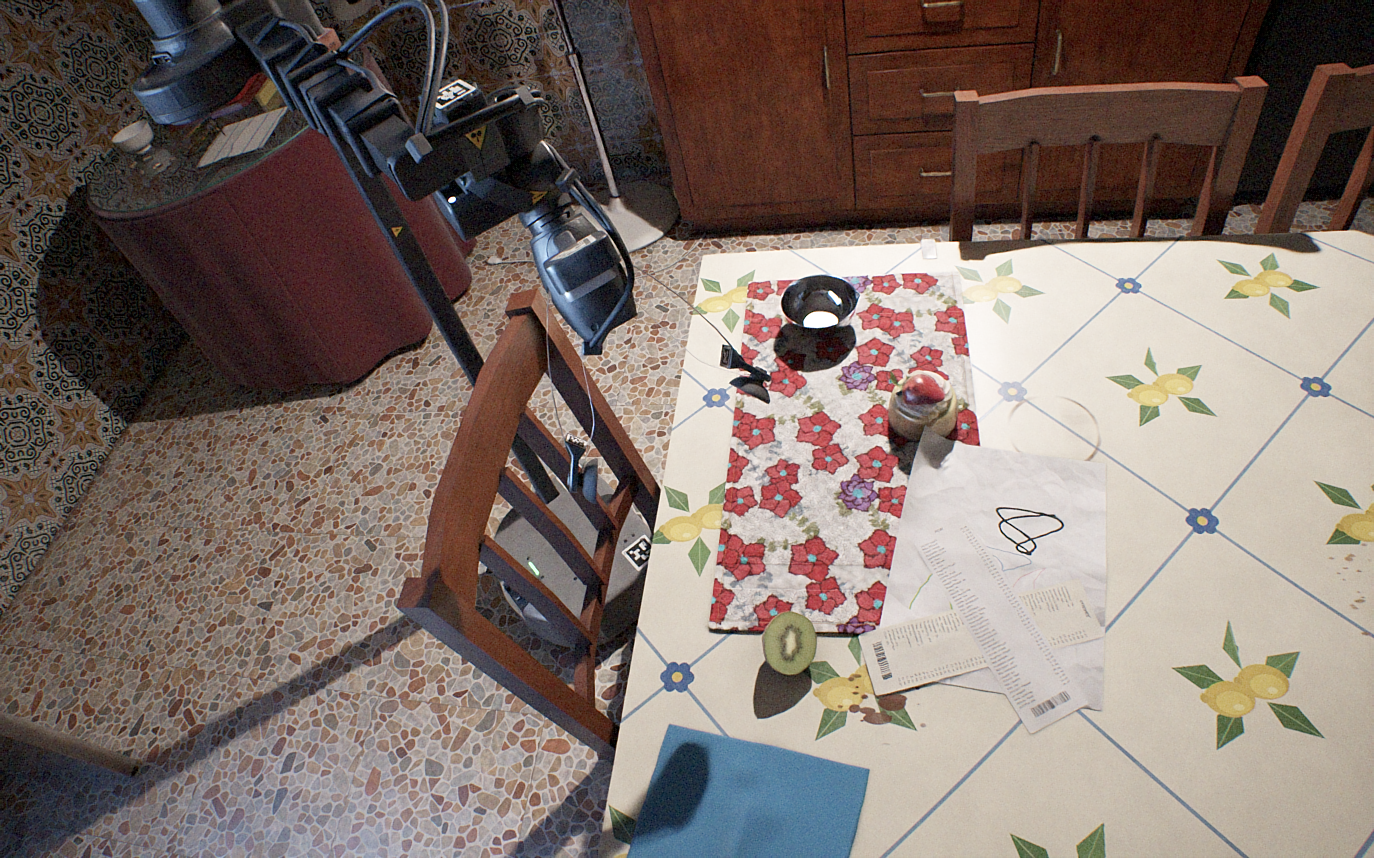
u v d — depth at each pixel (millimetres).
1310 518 708
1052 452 821
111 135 2361
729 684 740
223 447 2260
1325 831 552
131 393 2464
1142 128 959
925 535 787
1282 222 995
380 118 546
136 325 2481
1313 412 778
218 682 1738
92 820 1574
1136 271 957
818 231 2294
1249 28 1582
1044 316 941
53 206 2176
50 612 1991
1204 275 930
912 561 774
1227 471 760
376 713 1614
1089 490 783
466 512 758
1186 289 922
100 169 2030
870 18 1717
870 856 619
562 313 637
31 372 2118
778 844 639
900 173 2051
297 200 1870
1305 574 677
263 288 1955
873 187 2102
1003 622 714
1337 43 1635
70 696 1797
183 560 2006
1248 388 815
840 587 775
